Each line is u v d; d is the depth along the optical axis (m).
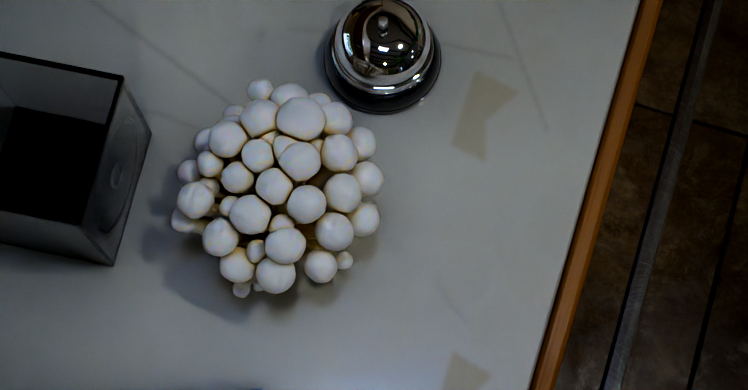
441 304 0.606
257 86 0.579
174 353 0.599
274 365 0.597
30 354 0.600
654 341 1.506
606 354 1.502
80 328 0.604
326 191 0.551
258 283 0.596
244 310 0.606
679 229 1.551
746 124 1.595
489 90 0.642
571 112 0.637
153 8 0.659
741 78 1.615
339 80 0.629
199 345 0.600
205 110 0.640
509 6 0.657
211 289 0.609
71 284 0.611
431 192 0.624
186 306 0.607
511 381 0.593
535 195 0.623
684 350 1.502
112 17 0.657
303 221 0.542
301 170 0.542
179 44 0.652
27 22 0.657
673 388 1.488
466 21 0.654
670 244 1.545
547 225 0.618
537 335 0.600
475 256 0.613
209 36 0.653
